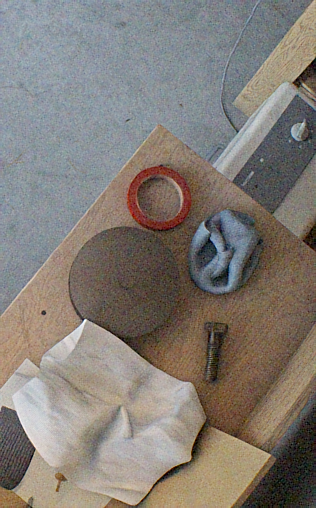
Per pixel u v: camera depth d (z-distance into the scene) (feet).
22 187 7.196
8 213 7.163
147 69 7.344
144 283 3.990
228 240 4.086
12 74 7.350
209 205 4.220
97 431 3.976
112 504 4.000
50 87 7.330
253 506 4.255
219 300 4.147
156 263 4.009
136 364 3.984
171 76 7.343
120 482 4.005
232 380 4.086
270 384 4.081
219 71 7.350
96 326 3.922
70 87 7.329
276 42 7.397
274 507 3.973
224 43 7.393
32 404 3.856
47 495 4.009
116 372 3.972
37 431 3.874
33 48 7.387
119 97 7.314
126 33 7.407
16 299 4.154
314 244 7.106
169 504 3.748
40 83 7.336
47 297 4.155
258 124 5.513
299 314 4.133
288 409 3.548
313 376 3.566
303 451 4.179
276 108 5.525
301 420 4.561
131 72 7.349
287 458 4.325
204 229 4.074
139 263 4.005
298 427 4.523
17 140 7.258
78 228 4.205
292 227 5.400
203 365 4.099
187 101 7.307
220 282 4.117
